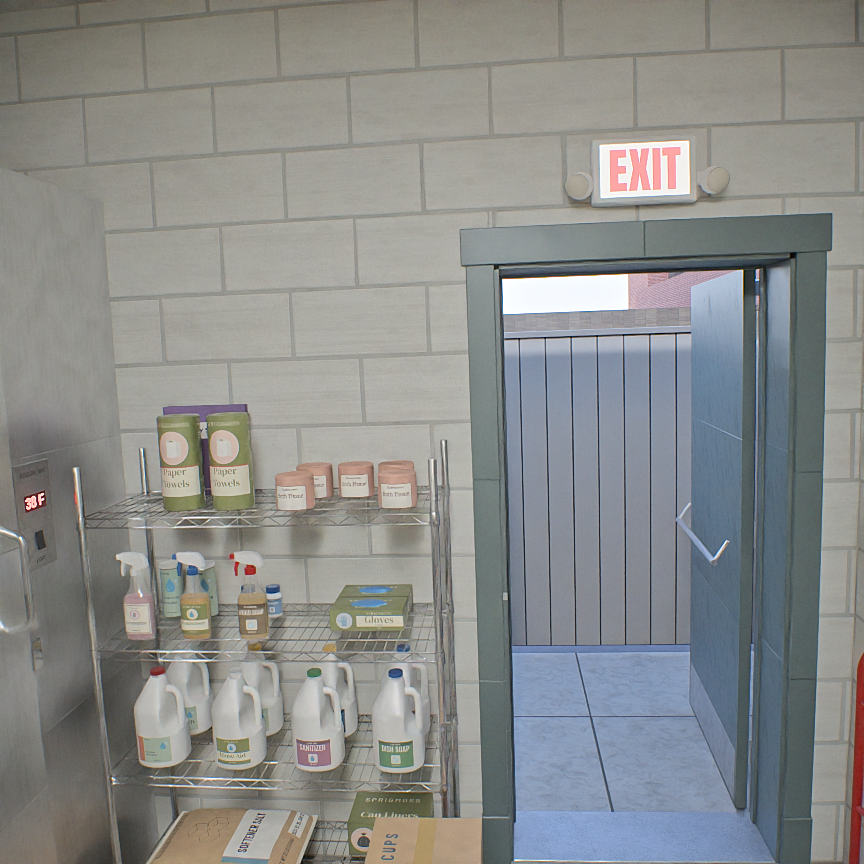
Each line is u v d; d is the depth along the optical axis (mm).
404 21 2412
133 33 2490
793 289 2401
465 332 2511
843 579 2498
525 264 2466
